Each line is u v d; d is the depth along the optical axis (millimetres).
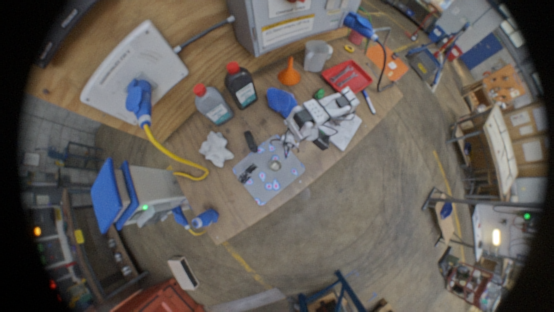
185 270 1040
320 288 1123
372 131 1472
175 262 1021
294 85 607
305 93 600
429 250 1137
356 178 1373
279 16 257
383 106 601
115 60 125
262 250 1229
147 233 1182
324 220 1295
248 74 414
